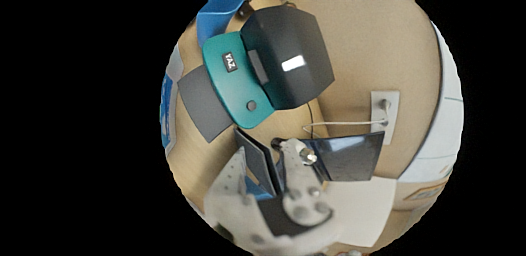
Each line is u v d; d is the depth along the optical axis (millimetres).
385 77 206
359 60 220
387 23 122
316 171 340
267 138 195
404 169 323
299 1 173
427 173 218
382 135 182
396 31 122
